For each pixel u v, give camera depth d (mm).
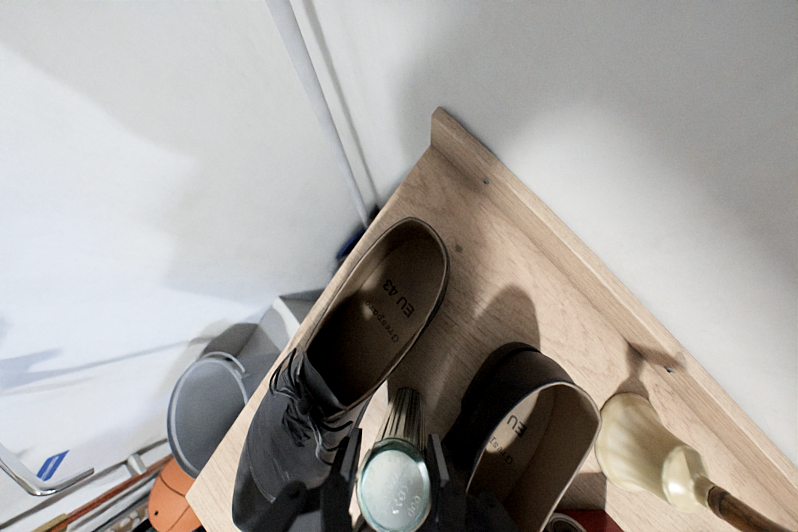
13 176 190
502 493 174
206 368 529
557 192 176
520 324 216
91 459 435
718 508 122
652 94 91
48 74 179
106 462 474
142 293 360
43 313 259
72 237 250
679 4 69
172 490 467
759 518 106
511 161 192
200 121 305
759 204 85
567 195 170
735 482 187
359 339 198
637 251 152
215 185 375
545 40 109
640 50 84
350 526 77
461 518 91
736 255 104
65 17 171
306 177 557
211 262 452
